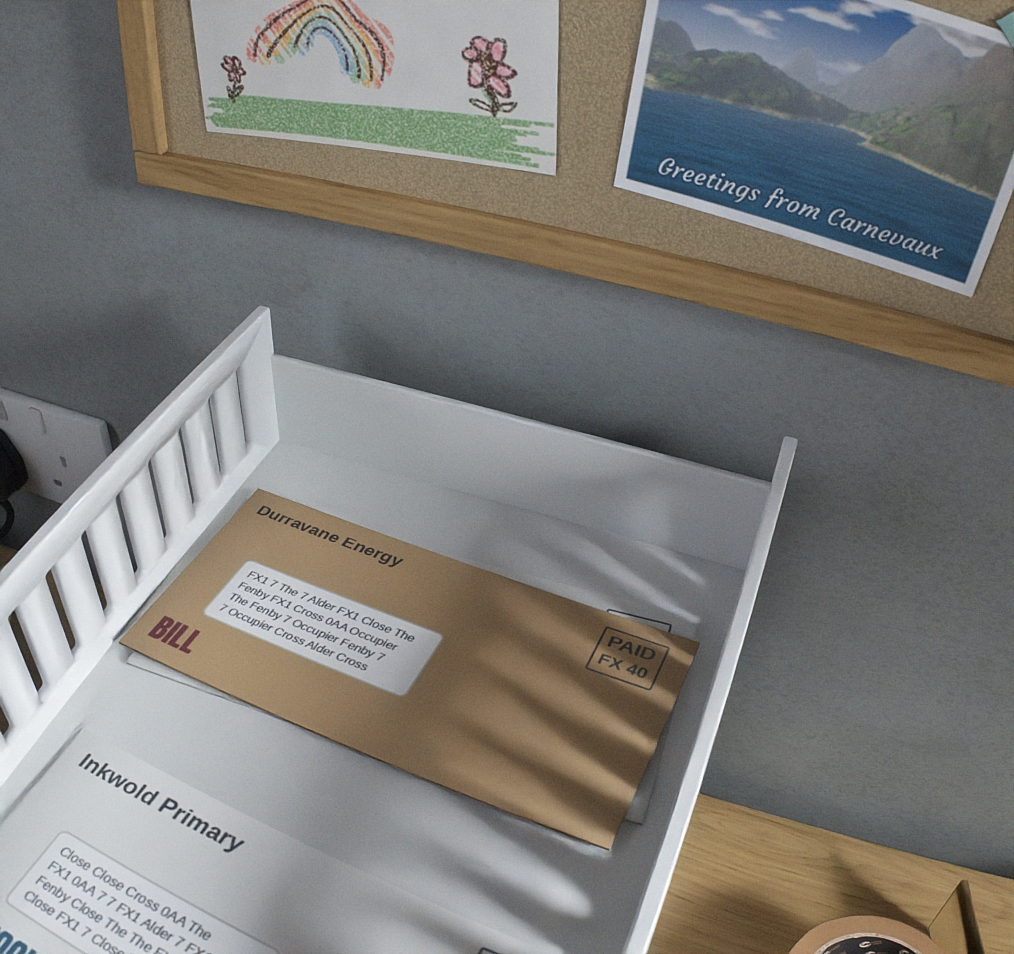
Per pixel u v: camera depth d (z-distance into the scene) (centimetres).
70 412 66.6
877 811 62.9
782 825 62.2
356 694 43.5
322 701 43.1
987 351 41.2
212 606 46.6
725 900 58.3
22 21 49.9
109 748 40.8
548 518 52.6
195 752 41.3
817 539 52.2
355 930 35.9
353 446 54.5
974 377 44.0
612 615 47.4
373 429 53.3
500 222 45.9
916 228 39.9
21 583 38.0
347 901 36.7
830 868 59.9
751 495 47.8
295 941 35.3
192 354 59.9
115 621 45.0
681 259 44.1
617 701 43.9
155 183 51.1
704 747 33.5
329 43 43.9
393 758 41.2
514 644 46.0
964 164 37.6
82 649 43.2
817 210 41.0
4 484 69.7
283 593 47.5
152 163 50.4
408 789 40.7
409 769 40.9
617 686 44.5
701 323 47.4
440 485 54.0
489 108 43.3
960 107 36.4
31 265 60.4
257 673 44.0
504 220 45.9
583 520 52.2
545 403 53.2
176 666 43.9
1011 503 47.0
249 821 38.9
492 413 50.2
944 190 38.5
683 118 40.7
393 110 44.9
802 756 62.1
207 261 55.4
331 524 50.9
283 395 54.1
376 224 48.1
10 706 38.8
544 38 40.6
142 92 48.0
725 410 49.7
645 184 42.9
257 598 47.1
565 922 36.7
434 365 54.2
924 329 41.7
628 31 39.4
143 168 50.7
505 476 52.2
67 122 53.0
